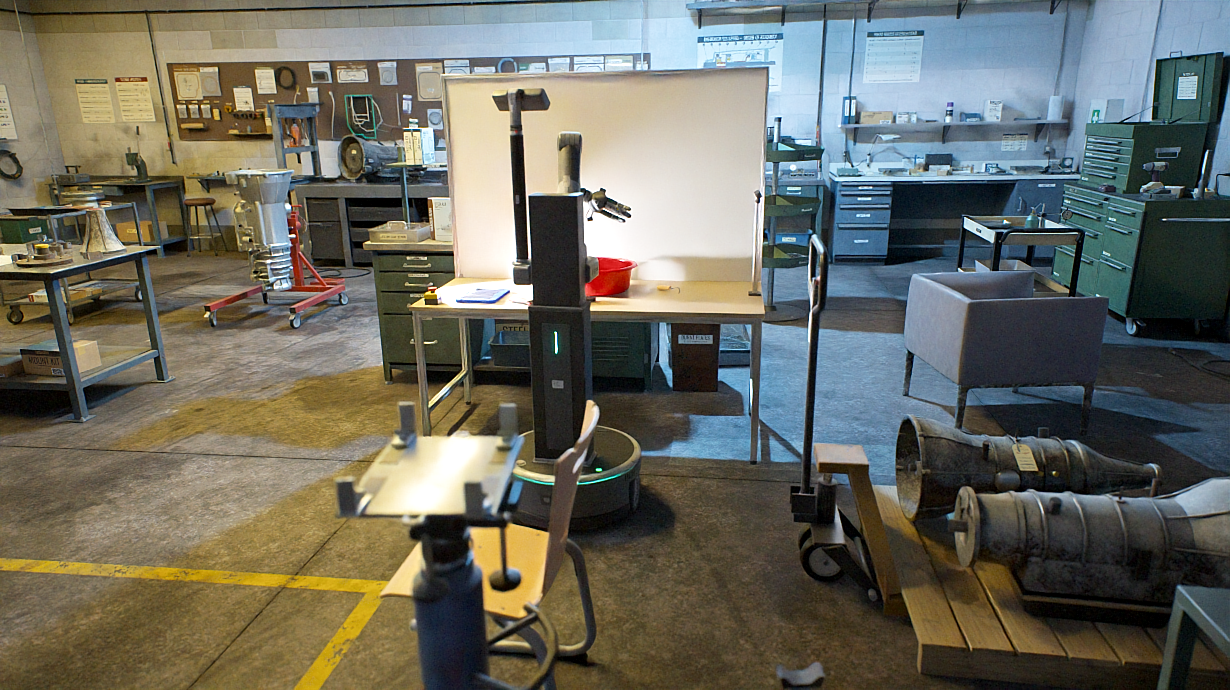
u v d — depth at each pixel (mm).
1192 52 6286
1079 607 2518
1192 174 5997
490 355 5269
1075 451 2972
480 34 9071
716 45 8737
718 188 4237
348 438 4315
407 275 4905
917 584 2738
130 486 3817
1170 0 6628
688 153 4210
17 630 2782
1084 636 2472
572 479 2028
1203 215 5554
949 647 2435
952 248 8978
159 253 9751
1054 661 2399
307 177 9127
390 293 4954
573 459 1963
